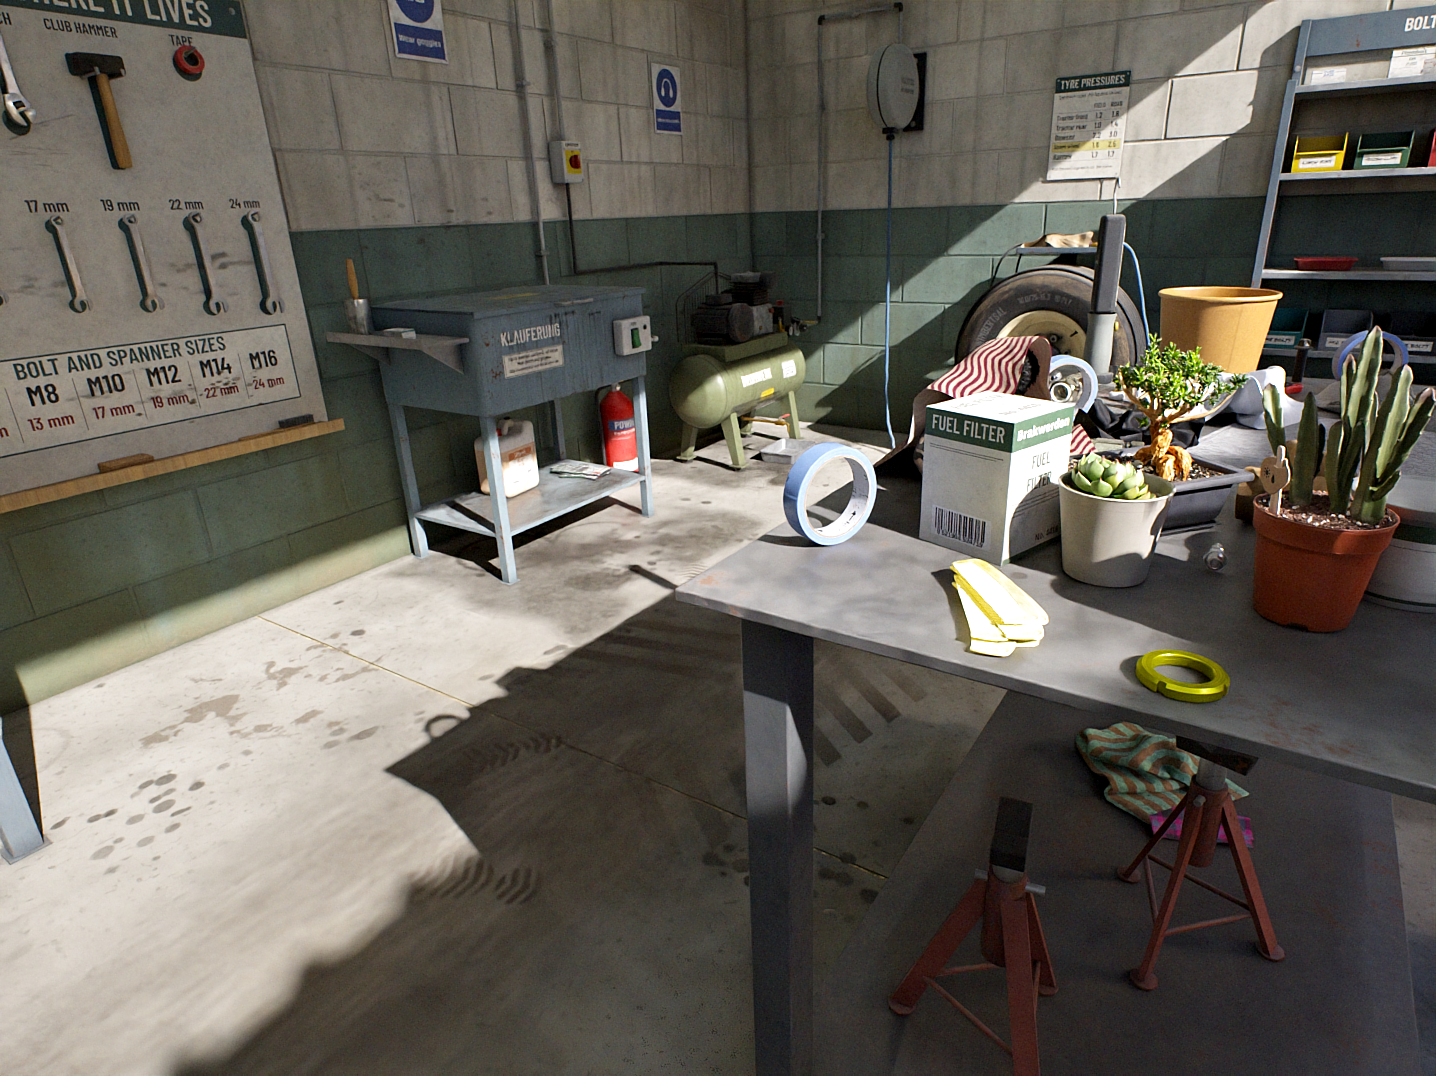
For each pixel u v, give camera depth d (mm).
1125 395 1370
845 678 2182
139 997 1348
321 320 2672
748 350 3911
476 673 2270
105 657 2323
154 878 1594
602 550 3064
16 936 1474
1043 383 890
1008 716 1623
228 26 2291
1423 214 3070
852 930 1423
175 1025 1298
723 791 1775
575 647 2388
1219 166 3362
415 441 3040
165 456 2342
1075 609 664
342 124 2621
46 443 2111
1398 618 632
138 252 2173
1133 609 660
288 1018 1303
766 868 834
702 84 4050
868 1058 983
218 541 2523
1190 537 795
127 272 2193
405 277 2894
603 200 3625
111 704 2186
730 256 4486
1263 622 633
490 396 2587
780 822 802
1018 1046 904
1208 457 1016
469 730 2018
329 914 1496
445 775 1858
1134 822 1337
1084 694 550
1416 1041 979
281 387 2579
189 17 2212
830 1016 1035
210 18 2252
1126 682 562
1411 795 462
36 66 1972
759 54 4263
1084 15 3450
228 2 2282
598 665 2288
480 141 3053
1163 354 792
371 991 1343
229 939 1451
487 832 1681
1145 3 3325
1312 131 3171
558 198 3411
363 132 2682
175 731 2055
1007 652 595
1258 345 1342
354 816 1741
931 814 1370
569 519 3388
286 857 1635
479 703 2129
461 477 3240
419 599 2726
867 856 1583
